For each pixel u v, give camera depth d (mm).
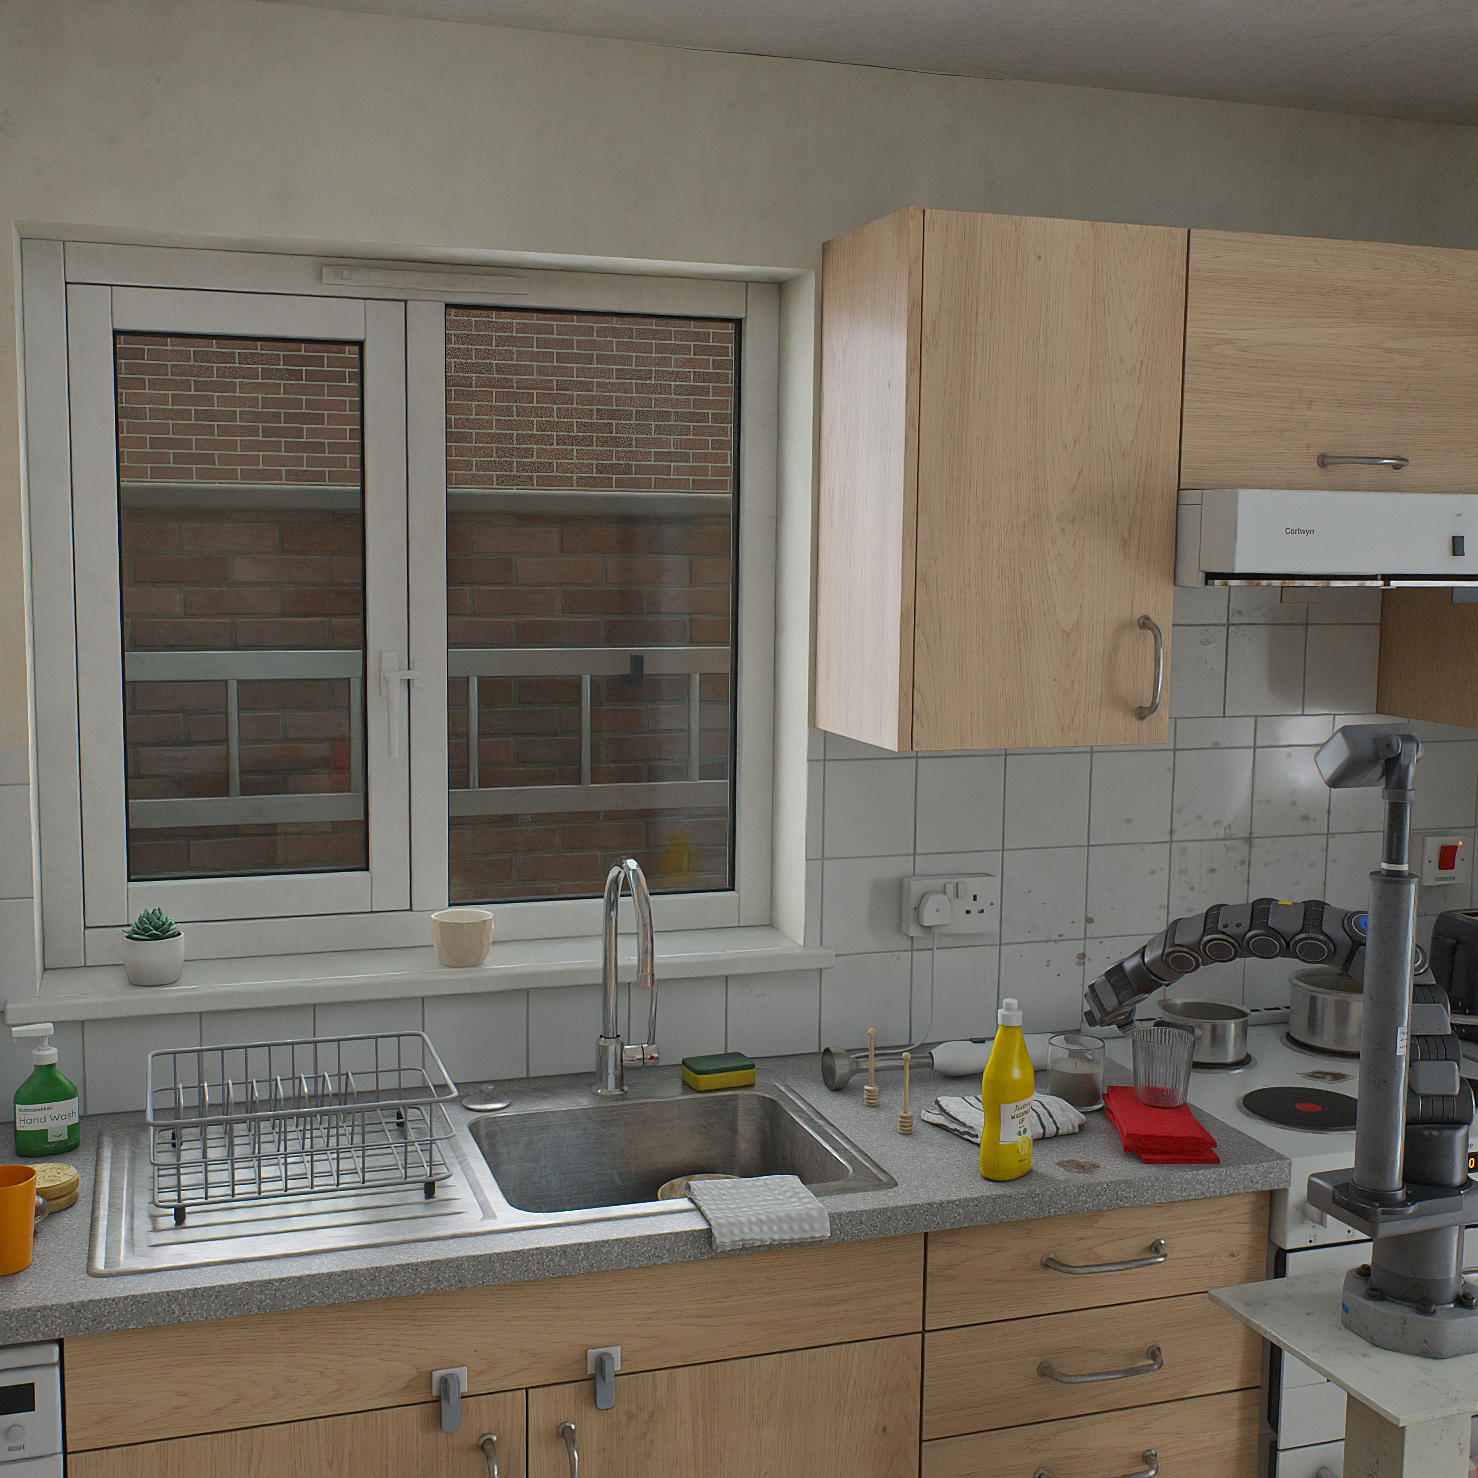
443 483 2626
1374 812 3029
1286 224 2856
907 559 2363
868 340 2452
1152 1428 2326
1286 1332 2084
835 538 2588
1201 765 2910
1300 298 2509
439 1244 1996
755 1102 2547
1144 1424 2322
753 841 2843
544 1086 2555
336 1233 2033
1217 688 2904
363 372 2604
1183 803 2907
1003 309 2367
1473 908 2974
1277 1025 2954
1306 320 2516
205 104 2326
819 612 2657
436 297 2593
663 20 2393
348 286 2552
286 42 2349
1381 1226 1991
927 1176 2226
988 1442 2249
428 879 2684
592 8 2343
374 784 2648
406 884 2680
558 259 2545
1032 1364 2257
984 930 2770
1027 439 2399
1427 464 2607
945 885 2735
